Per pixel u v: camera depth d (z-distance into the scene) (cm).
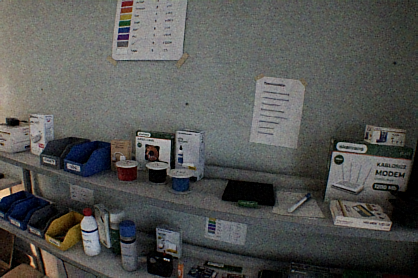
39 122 79.3
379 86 65.2
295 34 69.9
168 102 83.5
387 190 55.3
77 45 91.5
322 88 70.0
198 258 82.5
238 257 80.0
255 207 56.8
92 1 87.2
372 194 56.7
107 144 81.7
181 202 57.0
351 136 69.4
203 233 86.6
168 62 81.7
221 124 79.6
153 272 71.5
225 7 74.3
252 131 77.2
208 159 82.3
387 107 65.2
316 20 67.6
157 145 75.8
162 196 59.5
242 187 66.3
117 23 84.8
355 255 72.9
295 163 75.0
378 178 55.9
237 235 83.1
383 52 63.4
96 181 64.5
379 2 61.5
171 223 89.6
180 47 79.6
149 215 91.8
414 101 62.6
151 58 82.5
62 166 70.9
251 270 77.1
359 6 63.4
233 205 57.4
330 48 67.7
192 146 71.0
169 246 80.3
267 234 80.3
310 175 74.2
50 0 93.5
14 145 81.0
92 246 74.9
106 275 67.3
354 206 52.9
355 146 57.0
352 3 63.8
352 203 54.7
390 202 50.9
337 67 68.0
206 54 78.0
